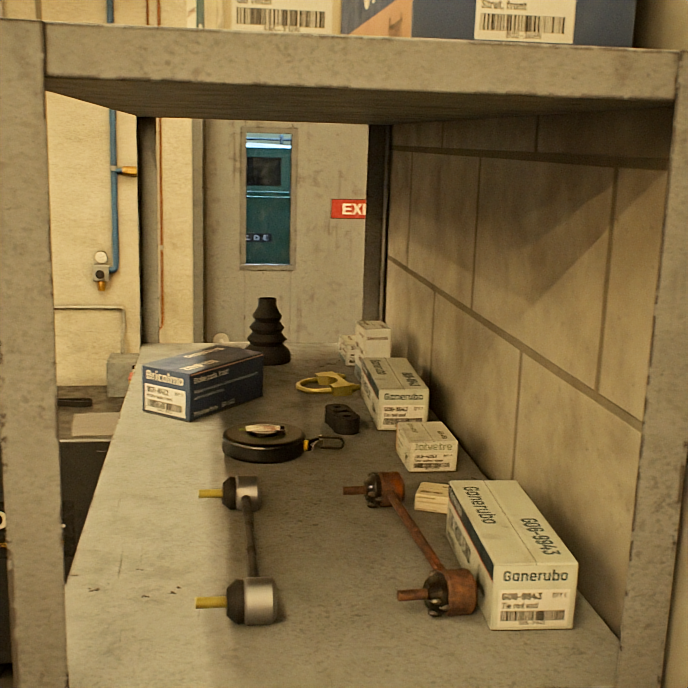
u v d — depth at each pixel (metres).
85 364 3.730
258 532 0.944
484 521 0.836
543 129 0.952
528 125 0.997
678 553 0.680
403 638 0.751
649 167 0.723
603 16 0.692
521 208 1.020
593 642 0.753
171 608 0.787
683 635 0.673
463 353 1.254
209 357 1.380
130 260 3.666
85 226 3.614
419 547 0.880
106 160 3.572
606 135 0.801
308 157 3.830
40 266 0.567
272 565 0.872
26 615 0.614
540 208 0.961
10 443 0.588
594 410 0.828
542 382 0.957
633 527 0.664
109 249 3.646
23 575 0.608
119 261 3.661
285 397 1.439
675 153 0.608
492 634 0.761
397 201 1.691
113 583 0.828
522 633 0.764
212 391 1.330
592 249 0.831
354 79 0.572
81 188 3.581
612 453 0.791
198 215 3.659
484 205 1.157
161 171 3.598
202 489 0.991
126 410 1.347
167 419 1.310
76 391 3.626
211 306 3.907
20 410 0.584
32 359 0.579
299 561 0.882
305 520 0.977
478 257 1.183
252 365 1.403
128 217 3.629
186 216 3.660
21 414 0.585
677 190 0.614
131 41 0.549
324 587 0.832
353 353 1.644
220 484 1.071
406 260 1.615
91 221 3.613
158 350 1.727
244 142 3.778
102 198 3.600
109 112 3.517
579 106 0.713
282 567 0.869
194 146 3.600
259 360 1.416
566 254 0.892
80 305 3.677
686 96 0.601
